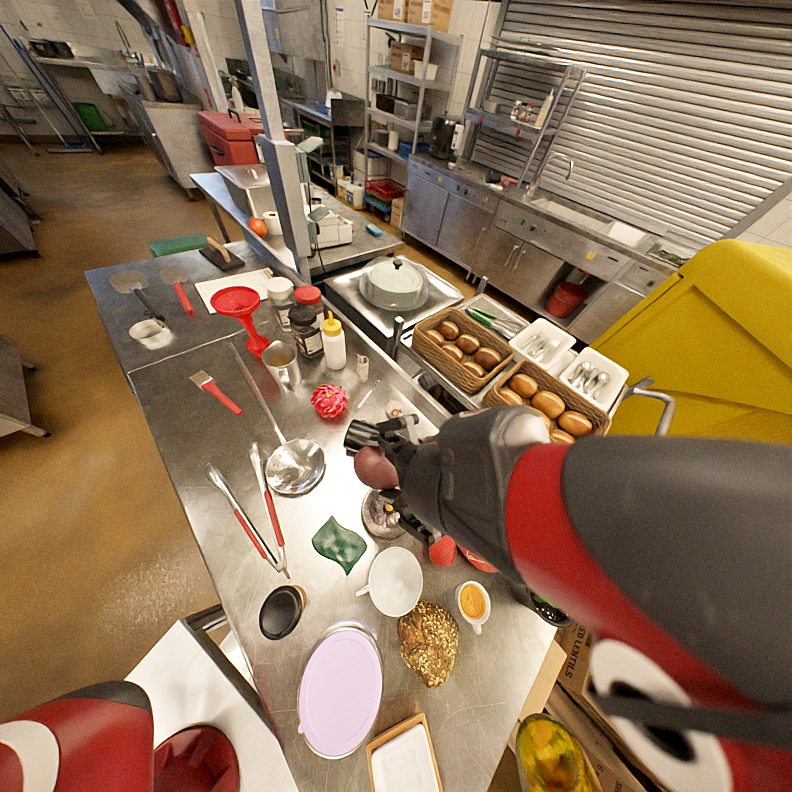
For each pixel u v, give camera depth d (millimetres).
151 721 278
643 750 81
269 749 446
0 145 3448
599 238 1854
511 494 120
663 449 88
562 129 2168
